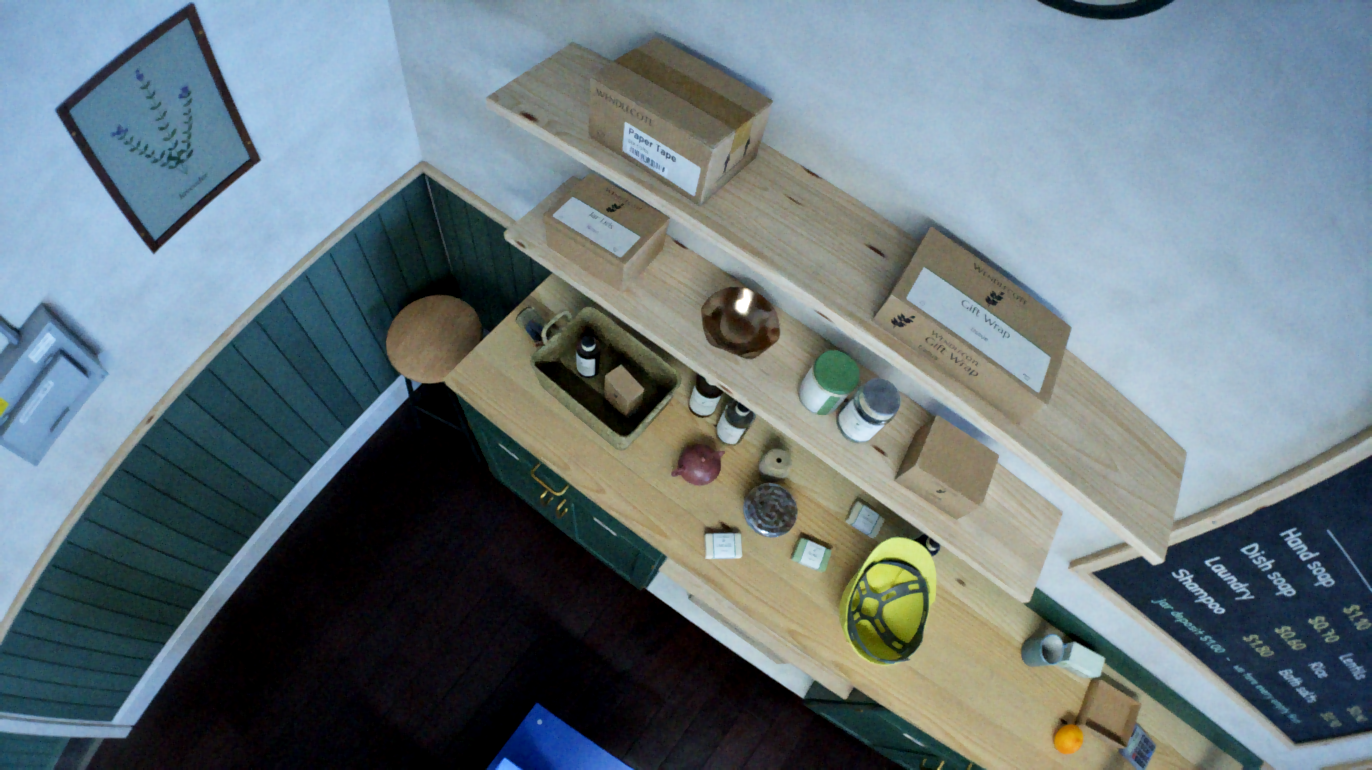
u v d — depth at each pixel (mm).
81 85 682
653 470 1530
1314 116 397
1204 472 841
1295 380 615
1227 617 992
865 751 2113
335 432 2151
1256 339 632
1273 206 507
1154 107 546
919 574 1338
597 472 1508
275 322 1566
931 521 1119
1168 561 1023
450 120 1481
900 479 1128
